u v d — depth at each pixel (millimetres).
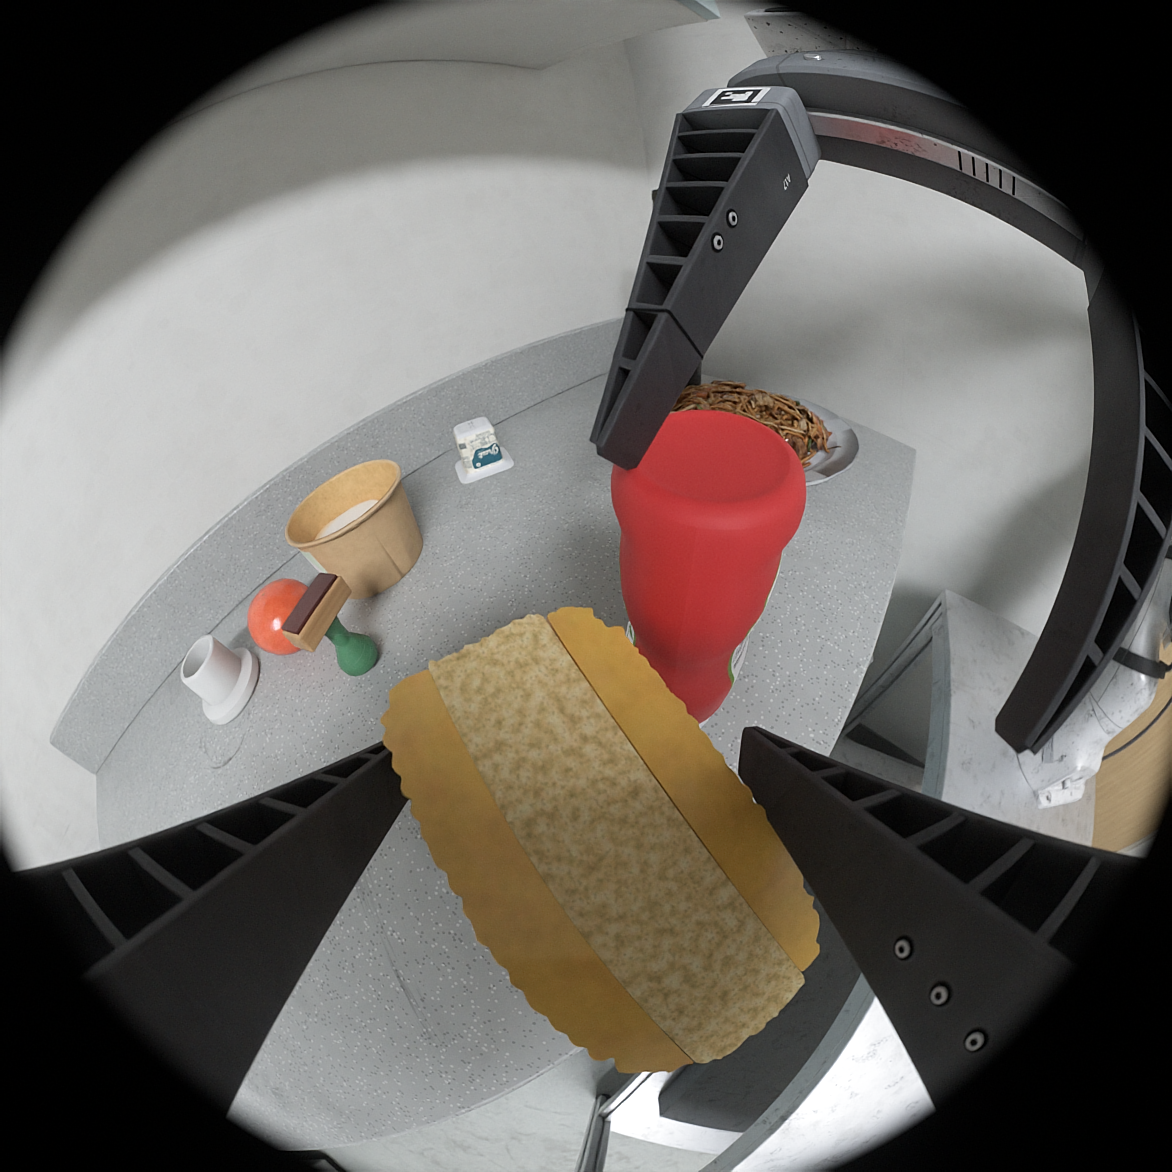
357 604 296
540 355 473
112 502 172
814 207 281
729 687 136
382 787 70
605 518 321
